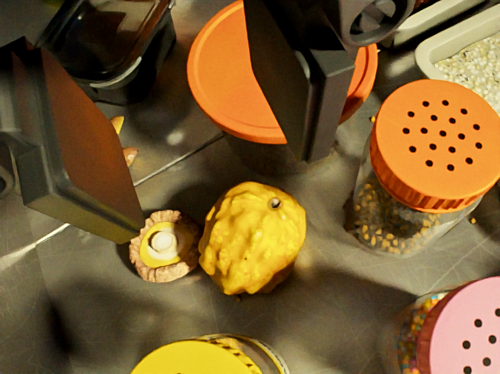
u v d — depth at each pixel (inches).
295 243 8.77
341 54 2.20
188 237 10.56
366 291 9.94
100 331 10.56
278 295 10.26
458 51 11.45
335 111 2.66
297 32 2.30
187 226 10.59
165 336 10.26
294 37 2.32
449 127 6.33
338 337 9.60
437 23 12.37
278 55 2.66
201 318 10.32
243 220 8.61
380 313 9.66
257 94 8.88
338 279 10.17
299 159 3.47
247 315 10.17
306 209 11.07
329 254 10.47
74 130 2.57
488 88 10.66
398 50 12.74
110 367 10.12
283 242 8.60
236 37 9.68
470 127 6.27
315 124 2.79
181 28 14.67
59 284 11.31
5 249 10.19
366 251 10.34
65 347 10.51
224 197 9.25
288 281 10.36
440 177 6.02
